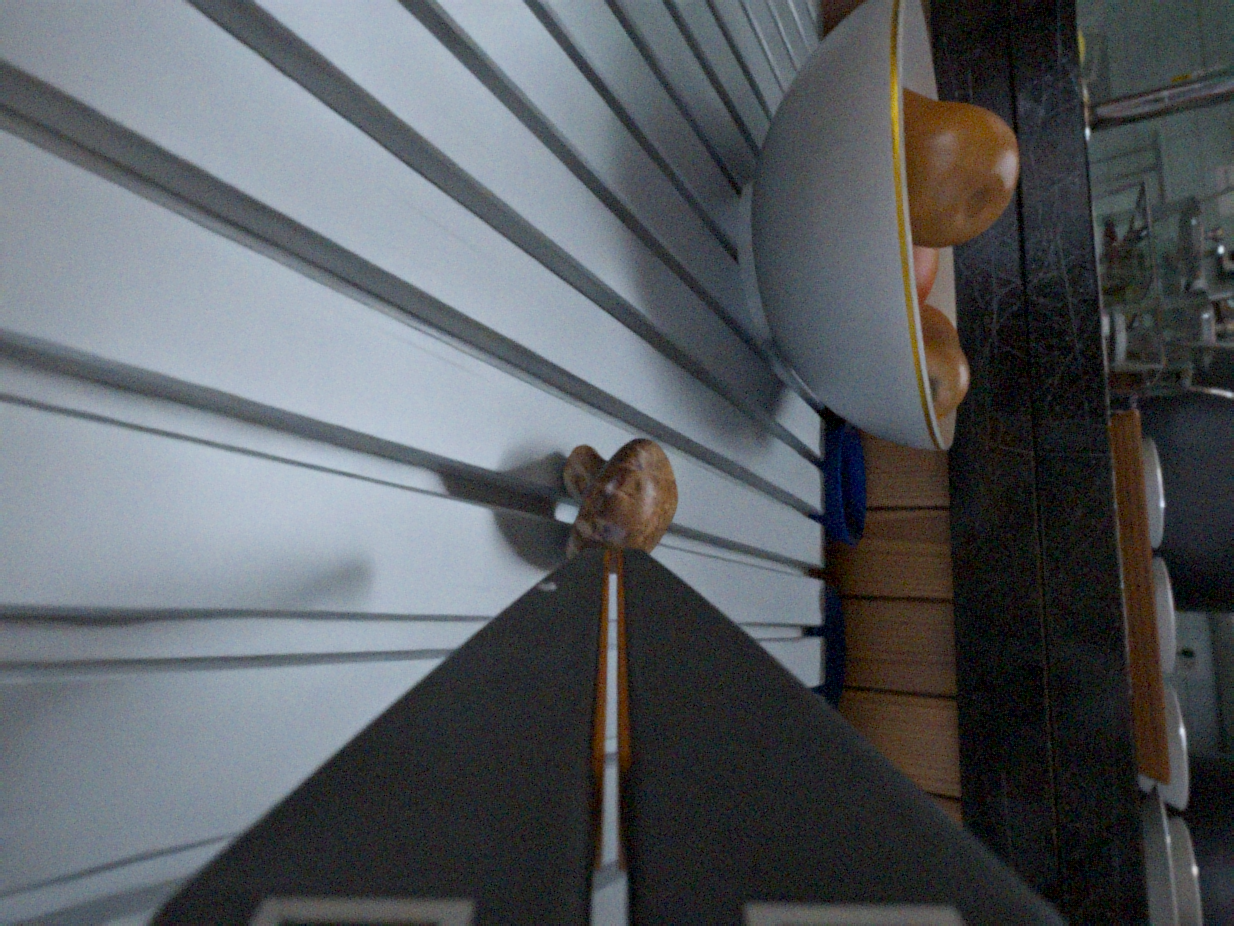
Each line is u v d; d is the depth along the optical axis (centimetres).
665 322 31.7
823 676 52.1
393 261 18.0
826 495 68.5
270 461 14.8
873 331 32.4
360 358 16.9
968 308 61.2
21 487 11.1
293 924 6.1
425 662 18.2
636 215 30.0
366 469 18.4
